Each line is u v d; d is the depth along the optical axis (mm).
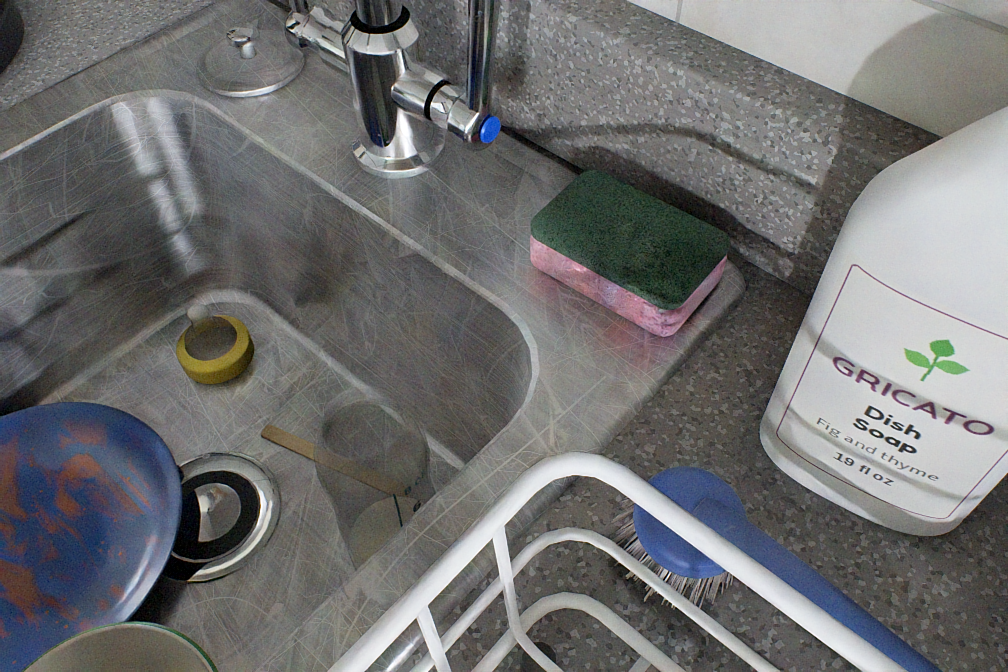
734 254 431
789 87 369
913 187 240
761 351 393
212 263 626
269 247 572
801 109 359
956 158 229
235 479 549
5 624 487
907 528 328
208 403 586
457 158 478
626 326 400
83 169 529
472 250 433
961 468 289
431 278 443
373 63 417
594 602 297
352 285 515
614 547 263
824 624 205
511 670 307
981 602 318
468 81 393
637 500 229
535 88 456
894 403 283
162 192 575
